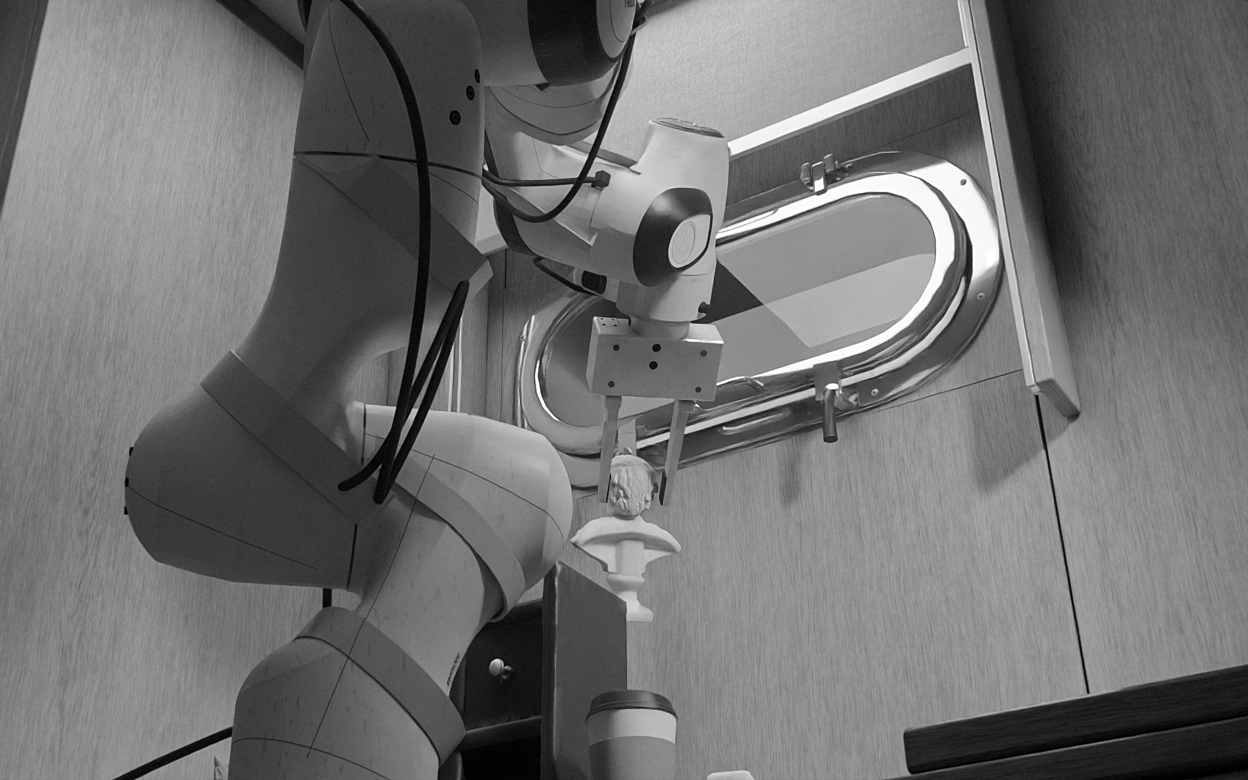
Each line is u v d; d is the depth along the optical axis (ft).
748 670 5.002
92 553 4.906
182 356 5.504
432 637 2.734
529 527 2.887
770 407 5.365
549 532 2.916
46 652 4.650
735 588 5.160
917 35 5.420
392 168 2.800
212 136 5.987
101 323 5.217
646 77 6.089
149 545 2.814
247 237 5.995
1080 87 5.251
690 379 4.828
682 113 5.894
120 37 5.699
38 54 5.321
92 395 5.092
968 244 5.203
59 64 5.392
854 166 5.613
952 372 5.055
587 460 5.716
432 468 2.847
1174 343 4.677
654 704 3.584
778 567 5.104
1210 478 4.443
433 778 2.681
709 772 4.924
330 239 2.806
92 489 4.980
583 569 5.543
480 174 2.966
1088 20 5.349
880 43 5.498
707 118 5.810
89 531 4.921
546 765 3.703
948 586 4.745
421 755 2.648
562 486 2.961
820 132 5.801
